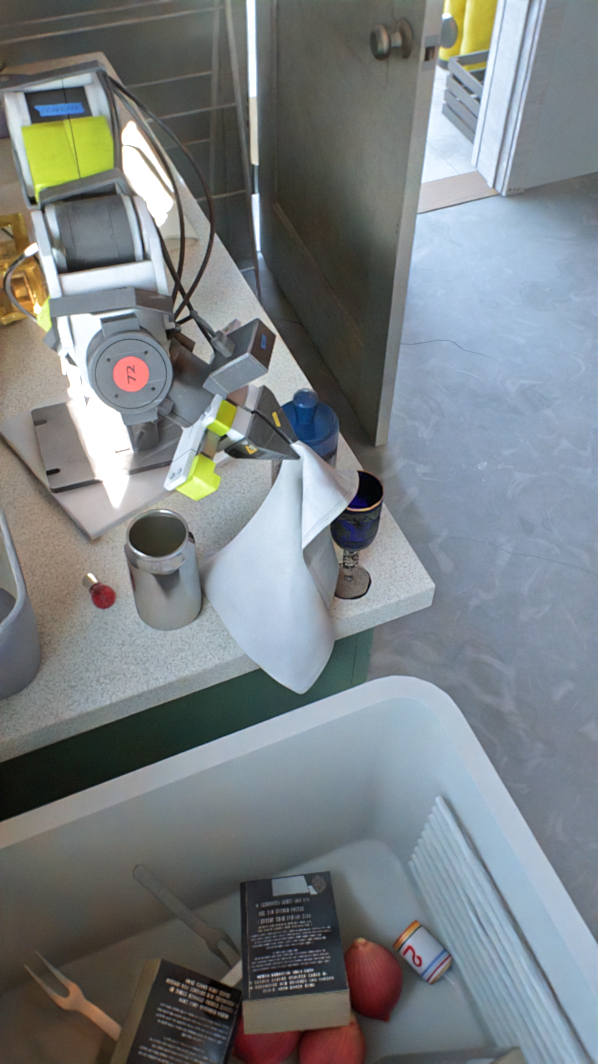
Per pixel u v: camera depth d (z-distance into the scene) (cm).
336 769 98.9
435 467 230.0
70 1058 100.4
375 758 100.9
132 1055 91.5
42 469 103.9
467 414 241.7
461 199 302.1
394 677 93.6
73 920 98.7
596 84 287.6
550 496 225.0
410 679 93.5
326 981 94.4
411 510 221.3
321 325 245.2
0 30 208.8
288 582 84.7
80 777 101.5
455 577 209.5
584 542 216.5
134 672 89.6
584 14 267.3
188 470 70.7
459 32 346.0
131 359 63.1
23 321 121.1
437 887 100.0
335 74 195.2
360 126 190.6
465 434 237.2
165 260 70.5
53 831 83.8
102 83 73.8
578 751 184.1
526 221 295.9
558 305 270.2
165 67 229.9
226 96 240.1
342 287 226.3
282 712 109.8
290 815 102.4
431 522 219.2
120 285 65.4
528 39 267.9
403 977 106.1
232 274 128.2
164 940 108.0
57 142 71.2
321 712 91.1
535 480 228.1
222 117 245.1
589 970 77.1
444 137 326.3
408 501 223.0
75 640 91.6
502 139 293.4
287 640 88.5
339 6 181.4
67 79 76.2
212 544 99.3
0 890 87.5
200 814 93.3
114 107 72.5
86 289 64.9
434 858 97.6
